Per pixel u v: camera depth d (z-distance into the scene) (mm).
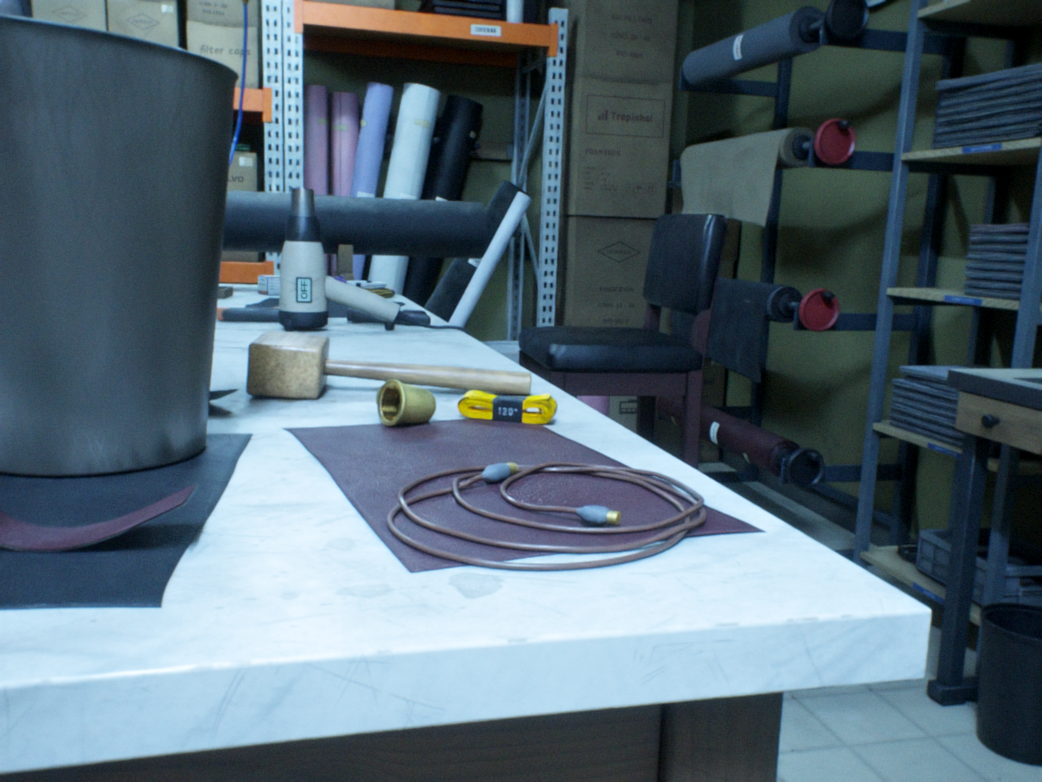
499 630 448
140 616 450
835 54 3472
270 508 623
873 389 2687
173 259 685
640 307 4090
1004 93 2290
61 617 447
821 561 562
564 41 3864
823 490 3489
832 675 488
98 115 621
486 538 562
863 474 2735
